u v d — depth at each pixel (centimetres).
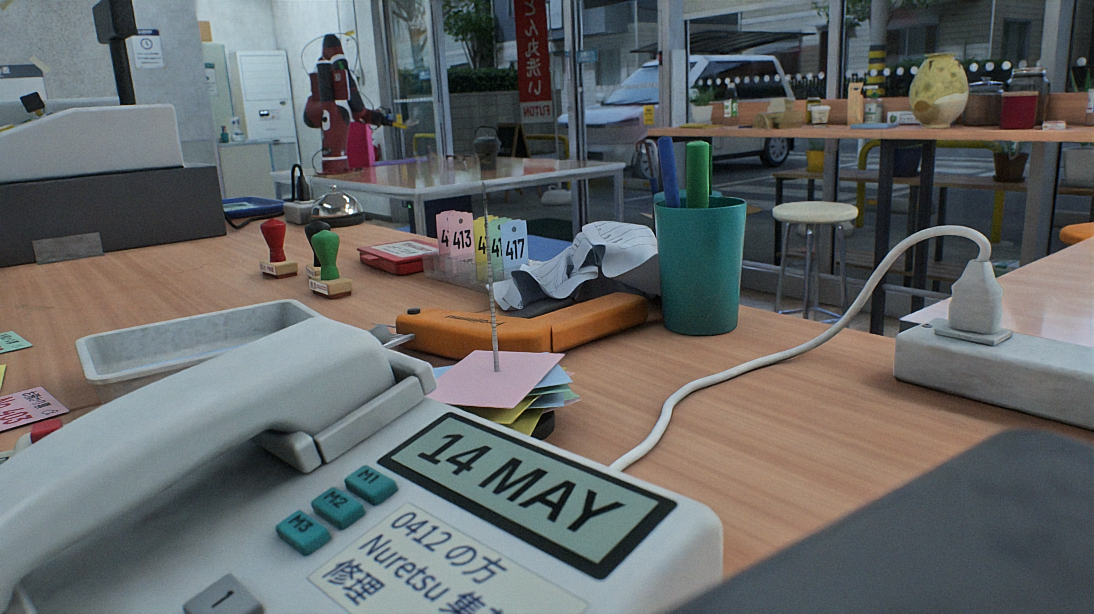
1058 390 39.0
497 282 68.2
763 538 30.8
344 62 433.9
